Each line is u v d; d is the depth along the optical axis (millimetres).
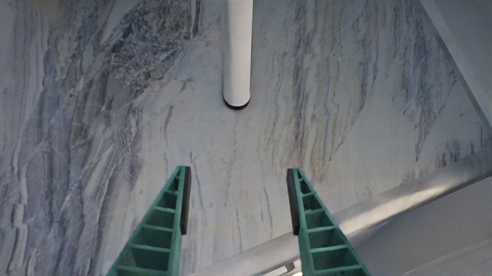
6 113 286
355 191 298
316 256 137
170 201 152
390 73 317
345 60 316
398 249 578
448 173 309
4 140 282
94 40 301
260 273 296
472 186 387
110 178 284
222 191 289
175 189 159
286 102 305
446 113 315
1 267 268
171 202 152
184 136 294
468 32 309
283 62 311
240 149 296
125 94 295
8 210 274
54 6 302
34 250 271
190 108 298
